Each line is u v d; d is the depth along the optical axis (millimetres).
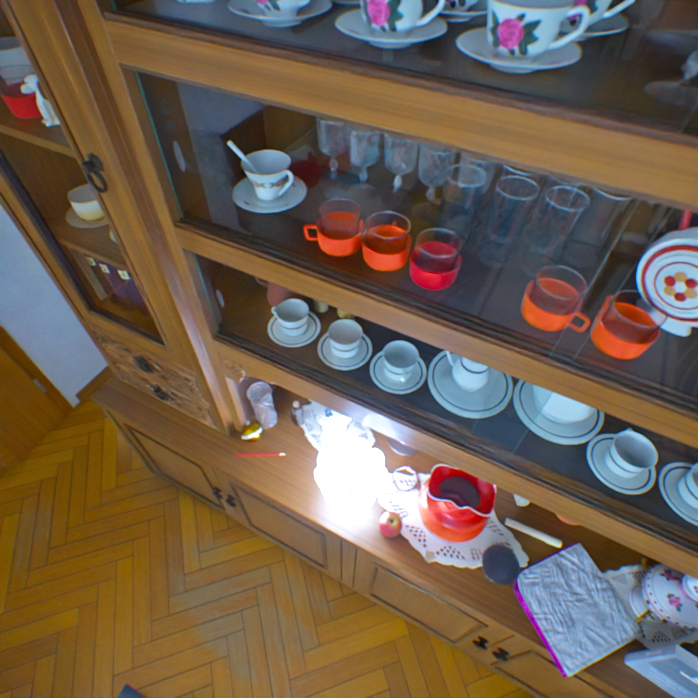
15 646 1541
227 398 1224
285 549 1683
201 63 525
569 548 1163
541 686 1301
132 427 1472
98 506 1842
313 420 1393
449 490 1240
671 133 367
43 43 581
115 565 1702
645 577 1019
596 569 1133
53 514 1819
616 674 1000
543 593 1096
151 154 684
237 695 1463
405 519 1205
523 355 610
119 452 1995
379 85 446
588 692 1121
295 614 1610
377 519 1205
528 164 437
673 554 760
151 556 1724
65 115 662
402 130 467
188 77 547
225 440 1346
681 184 384
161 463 1660
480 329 633
